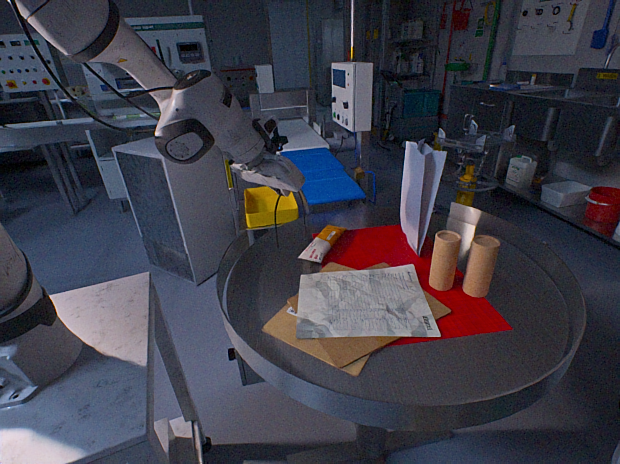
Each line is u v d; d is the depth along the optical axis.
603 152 2.116
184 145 0.618
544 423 1.261
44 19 0.457
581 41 2.729
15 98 4.781
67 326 0.715
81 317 0.738
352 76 1.213
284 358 0.613
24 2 0.443
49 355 0.588
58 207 3.465
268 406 1.383
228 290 0.799
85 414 0.532
